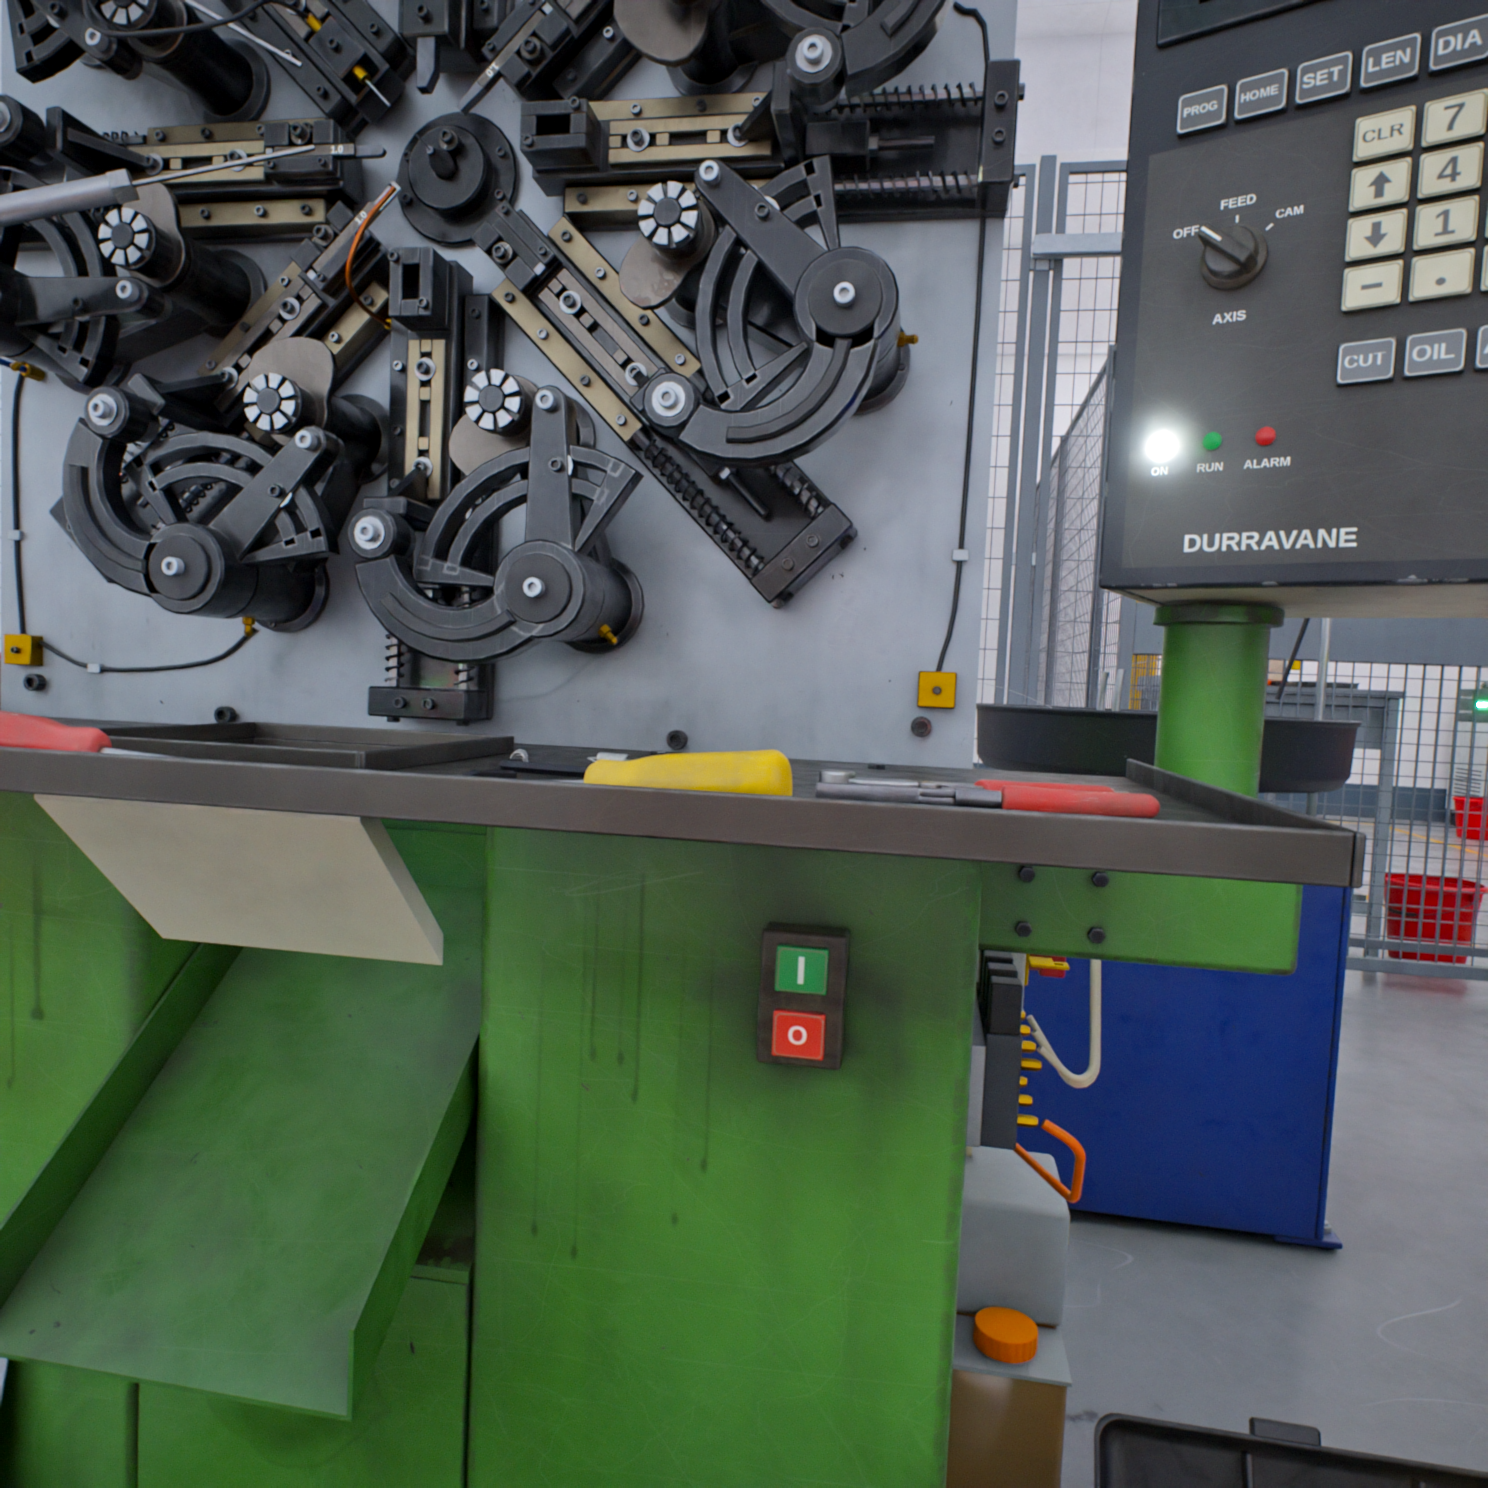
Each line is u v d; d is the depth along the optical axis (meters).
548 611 0.718
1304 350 0.630
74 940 0.726
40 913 0.730
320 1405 0.559
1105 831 0.384
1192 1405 1.282
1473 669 8.335
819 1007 0.611
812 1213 0.641
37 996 0.734
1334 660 3.254
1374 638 3.230
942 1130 0.624
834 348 0.673
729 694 0.836
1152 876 0.743
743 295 0.709
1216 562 0.661
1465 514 0.587
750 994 0.641
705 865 0.642
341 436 0.817
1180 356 0.670
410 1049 0.732
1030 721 1.731
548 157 0.773
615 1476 0.674
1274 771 1.591
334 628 0.895
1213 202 0.657
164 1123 0.700
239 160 0.750
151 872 0.641
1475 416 0.583
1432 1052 2.664
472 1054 0.683
